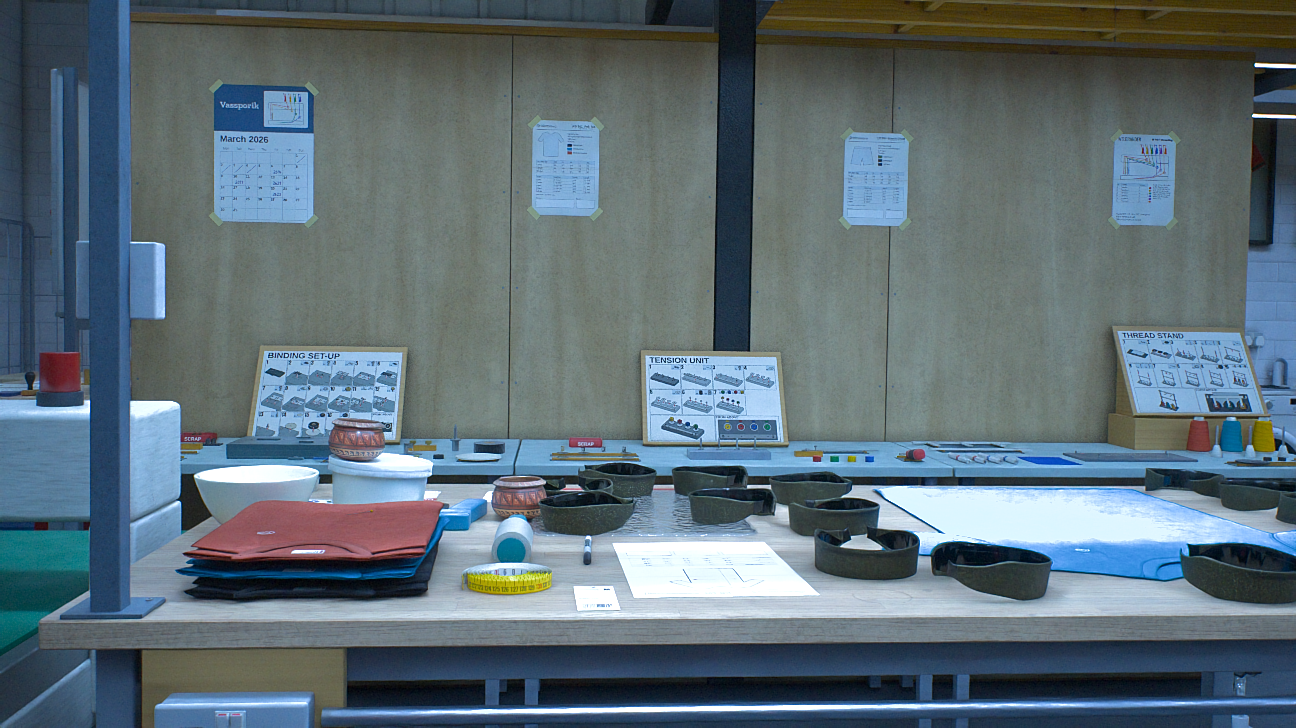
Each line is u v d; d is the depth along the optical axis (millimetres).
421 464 1768
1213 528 1727
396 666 1223
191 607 1204
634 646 1243
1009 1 4690
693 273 3684
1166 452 3463
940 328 3757
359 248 3596
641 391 3686
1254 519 1832
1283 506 1780
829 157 3705
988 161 3748
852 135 3708
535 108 3623
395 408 3499
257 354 3583
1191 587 1363
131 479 1547
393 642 1174
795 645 1257
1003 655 1277
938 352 3760
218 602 1226
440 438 3640
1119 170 3784
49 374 1603
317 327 3595
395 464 1741
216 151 3548
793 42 3677
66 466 1537
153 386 3562
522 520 1478
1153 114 3787
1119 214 3790
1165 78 3785
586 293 3659
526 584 1283
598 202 3651
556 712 1180
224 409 3582
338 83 3571
